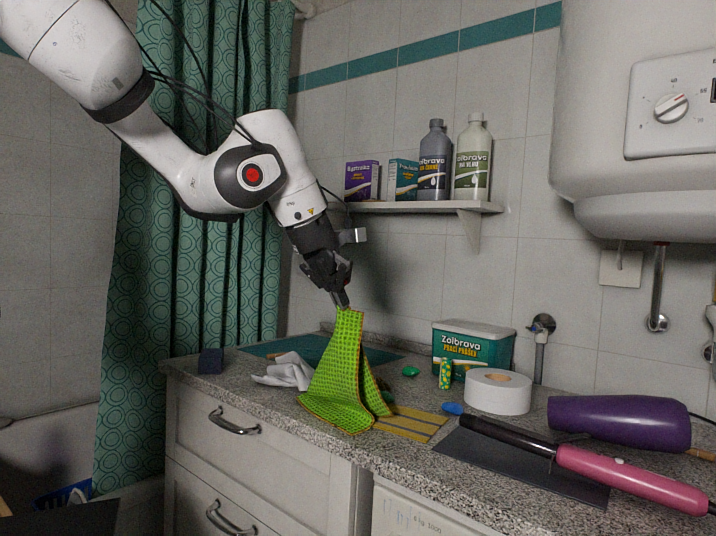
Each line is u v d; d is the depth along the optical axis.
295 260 1.612
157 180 1.095
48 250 1.495
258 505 0.853
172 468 1.064
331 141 1.485
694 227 0.570
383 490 0.697
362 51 1.392
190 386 1.003
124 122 0.584
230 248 1.331
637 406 0.697
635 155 0.543
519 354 1.099
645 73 0.533
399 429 0.740
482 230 1.153
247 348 1.226
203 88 1.181
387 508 0.691
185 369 1.015
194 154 0.681
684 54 0.509
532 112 1.065
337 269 0.720
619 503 0.561
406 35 1.287
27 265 1.453
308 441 0.743
